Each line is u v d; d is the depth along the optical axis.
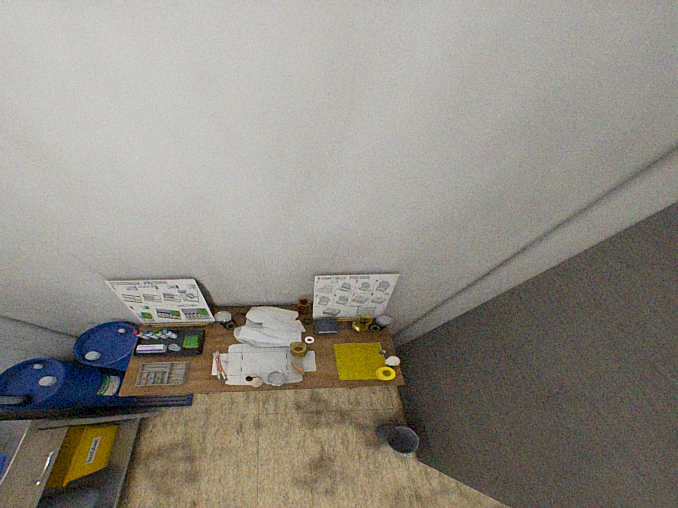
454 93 0.375
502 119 0.414
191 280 0.880
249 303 1.147
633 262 0.519
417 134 0.432
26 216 0.579
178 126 0.404
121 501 1.415
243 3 0.282
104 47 0.312
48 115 0.382
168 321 1.069
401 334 1.744
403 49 0.325
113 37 0.304
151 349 0.994
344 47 0.321
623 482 0.557
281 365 0.995
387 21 0.300
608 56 0.340
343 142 0.441
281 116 0.396
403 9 0.291
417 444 1.360
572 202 0.605
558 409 0.687
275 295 1.071
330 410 1.696
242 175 0.497
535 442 0.759
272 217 0.614
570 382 0.652
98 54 0.318
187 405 1.639
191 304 0.985
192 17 0.291
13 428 0.819
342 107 0.387
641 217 0.531
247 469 1.506
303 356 0.988
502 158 0.483
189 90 0.359
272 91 0.364
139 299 0.948
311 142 0.438
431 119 0.410
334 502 1.423
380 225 0.659
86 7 0.281
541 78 0.362
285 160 0.469
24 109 0.373
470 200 0.586
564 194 0.579
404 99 0.380
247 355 1.017
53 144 0.424
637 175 0.533
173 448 1.562
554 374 0.692
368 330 1.090
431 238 0.723
